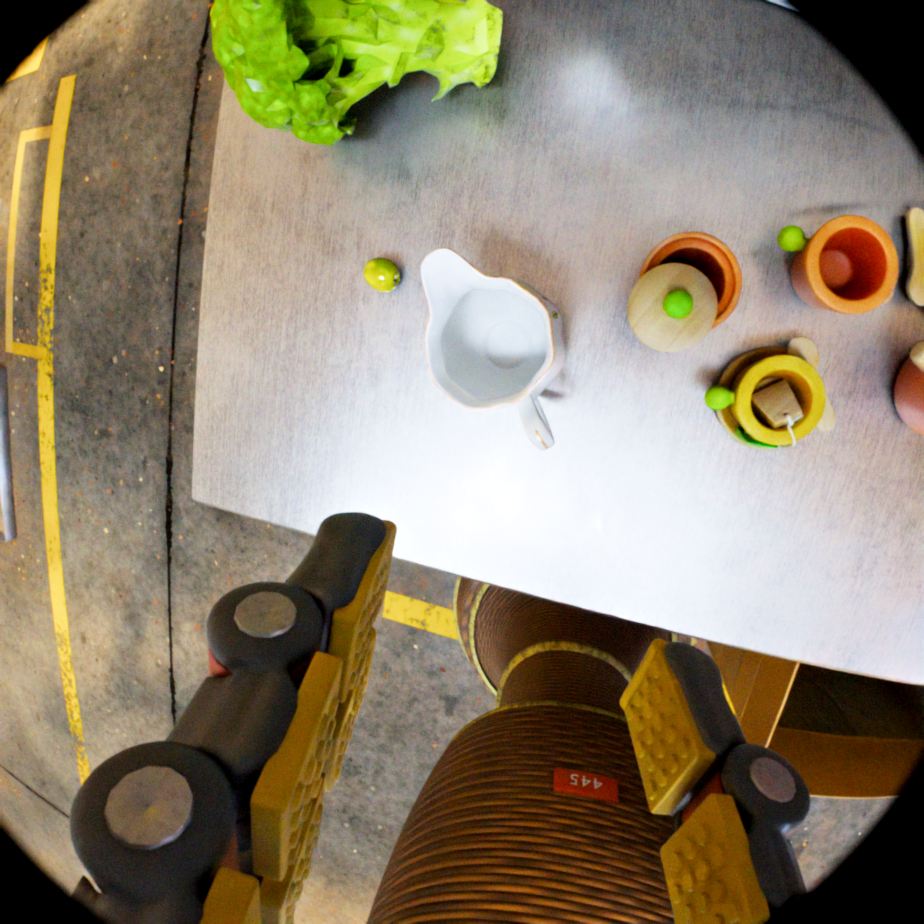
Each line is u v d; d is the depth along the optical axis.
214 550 1.477
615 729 0.527
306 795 0.052
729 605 0.343
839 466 0.306
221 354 0.413
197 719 0.052
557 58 0.302
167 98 1.231
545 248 0.330
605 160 0.309
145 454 1.479
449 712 1.368
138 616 1.634
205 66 1.184
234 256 0.393
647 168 0.303
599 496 0.353
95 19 1.243
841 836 1.128
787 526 0.322
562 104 0.308
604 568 0.362
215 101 1.197
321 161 0.358
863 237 0.251
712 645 1.027
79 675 1.813
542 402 0.351
